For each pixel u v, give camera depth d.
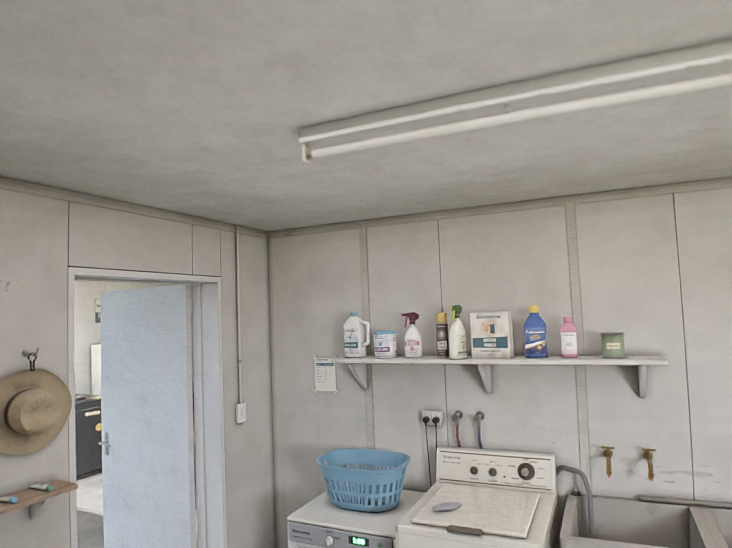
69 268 2.120
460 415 2.810
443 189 2.395
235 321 3.077
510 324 2.604
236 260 3.110
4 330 1.863
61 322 2.072
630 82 1.177
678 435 2.363
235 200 2.461
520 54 1.123
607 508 2.428
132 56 1.065
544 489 2.492
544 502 2.360
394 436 2.974
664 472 2.379
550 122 1.554
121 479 3.258
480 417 2.730
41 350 1.987
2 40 0.971
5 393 1.843
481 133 1.637
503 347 2.571
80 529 4.336
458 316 2.664
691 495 2.326
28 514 1.889
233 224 3.105
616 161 2.008
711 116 1.531
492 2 0.924
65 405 2.043
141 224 2.480
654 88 1.143
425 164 1.969
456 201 2.676
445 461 2.731
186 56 1.077
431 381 2.896
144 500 3.128
